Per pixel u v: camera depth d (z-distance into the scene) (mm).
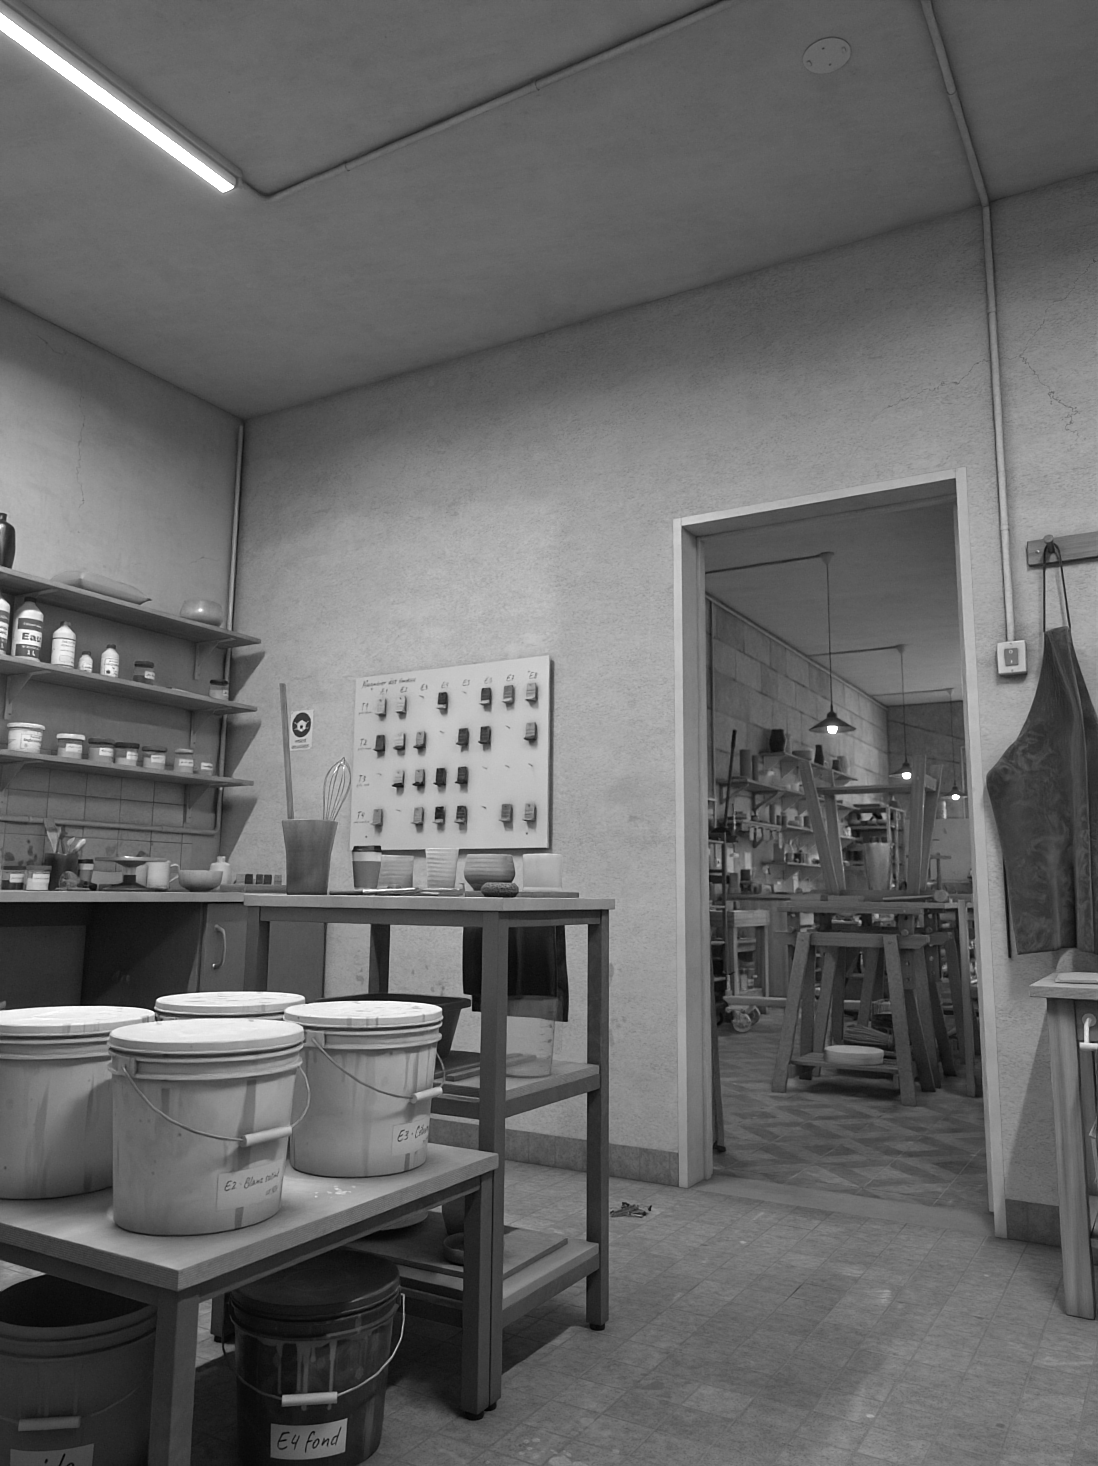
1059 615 2936
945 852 12555
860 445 3289
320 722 4253
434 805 3879
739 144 2958
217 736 4471
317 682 4291
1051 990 2353
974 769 2991
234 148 2995
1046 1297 2382
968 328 3171
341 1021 1725
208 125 2906
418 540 4128
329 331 3969
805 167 3049
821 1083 5079
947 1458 1693
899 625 10446
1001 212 3170
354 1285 1722
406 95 2789
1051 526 2978
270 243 3433
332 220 3312
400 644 4101
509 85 2751
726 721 9539
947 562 8468
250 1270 1399
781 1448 1719
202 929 3589
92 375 4068
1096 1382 1965
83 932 3866
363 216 3291
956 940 6004
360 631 4213
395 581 4158
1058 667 2844
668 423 3642
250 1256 1384
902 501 3320
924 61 2658
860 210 3237
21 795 3693
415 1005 1933
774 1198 3139
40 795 3755
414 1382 1937
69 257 3521
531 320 3878
